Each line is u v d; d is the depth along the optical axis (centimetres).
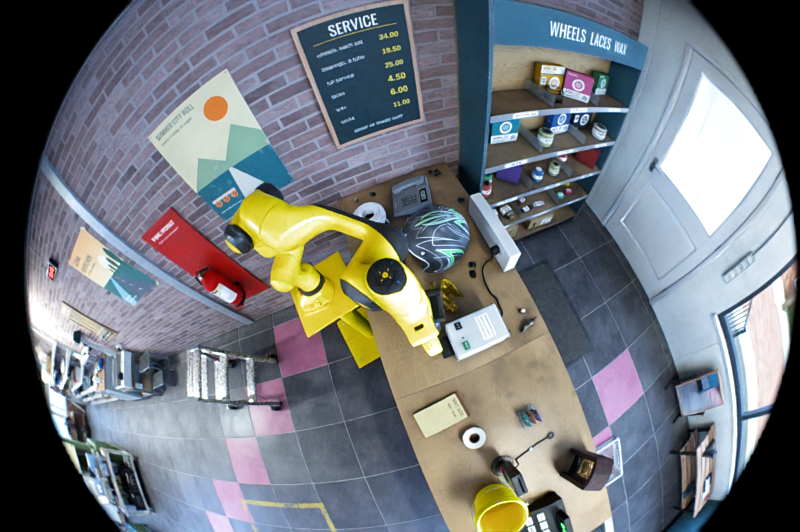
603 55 61.4
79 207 34.8
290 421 169.2
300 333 204.7
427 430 79.1
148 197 72.1
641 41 58.8
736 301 55.2
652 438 106.5
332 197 135.0
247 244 55.1
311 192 125.9
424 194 120.9
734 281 57.4
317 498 134.9
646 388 132.0
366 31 62.7
